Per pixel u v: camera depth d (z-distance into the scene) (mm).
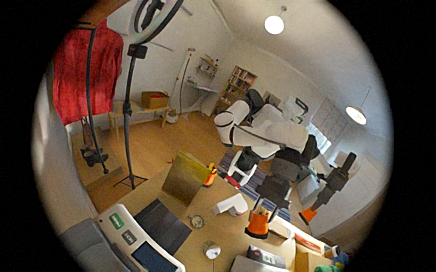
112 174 827
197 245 210
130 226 119
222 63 2834
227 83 2794
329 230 982
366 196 580
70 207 187
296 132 237
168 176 286
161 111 2201
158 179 319
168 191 293
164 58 1397
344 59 582
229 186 438
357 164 183
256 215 248
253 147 591
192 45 1620
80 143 723
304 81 2025
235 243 247
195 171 272
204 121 3125
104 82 467
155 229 173
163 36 1060
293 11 547
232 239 256
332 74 1074
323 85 1636
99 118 1046
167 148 1627
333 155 2017
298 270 162
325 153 2274
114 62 444
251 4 798
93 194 604
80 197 374
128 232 108
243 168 744
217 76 3058
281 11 665
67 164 379
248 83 2702
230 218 317
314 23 505
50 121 209
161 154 1476
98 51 310
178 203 289
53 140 229
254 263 176
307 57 1269
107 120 1189
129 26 205
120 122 1422
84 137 686
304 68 1693
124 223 117
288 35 1078
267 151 556
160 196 279
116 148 1129
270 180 272
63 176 250
